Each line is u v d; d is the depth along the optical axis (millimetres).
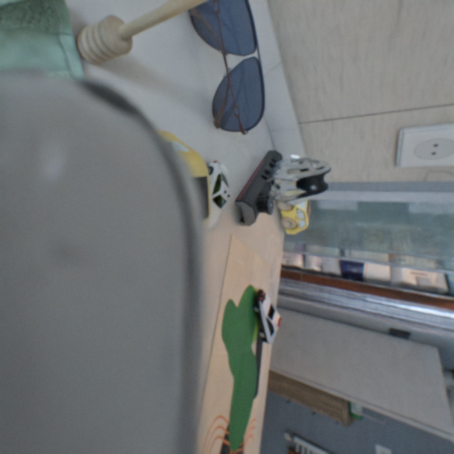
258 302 330
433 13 273
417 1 269
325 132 442
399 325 1192
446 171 428
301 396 1661
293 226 475
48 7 123
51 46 125
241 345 301
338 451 1900
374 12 288
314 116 423
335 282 1419
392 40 304
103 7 159
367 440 1874
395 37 300
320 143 465
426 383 1218
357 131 420
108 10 162
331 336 1485
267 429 2139
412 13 278
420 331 1171
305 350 1495
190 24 247
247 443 299
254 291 347
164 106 204
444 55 299
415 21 283
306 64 359
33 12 119
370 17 293
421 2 269
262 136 422
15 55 111
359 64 337
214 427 239
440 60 305
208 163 260
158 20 120
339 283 1407
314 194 363
